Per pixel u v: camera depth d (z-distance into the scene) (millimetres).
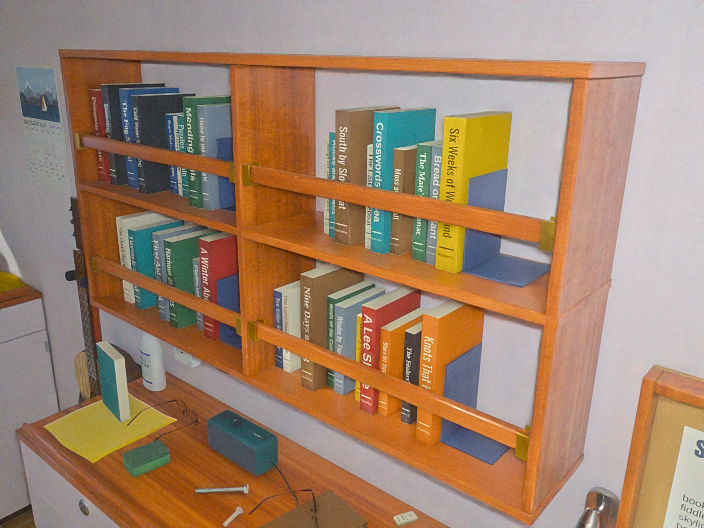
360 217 1117
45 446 1516
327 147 1131
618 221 941
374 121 1012
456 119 918
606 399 1032
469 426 976
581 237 830
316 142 1313
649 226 925
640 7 864
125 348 2086
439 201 918
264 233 1179
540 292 912
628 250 952
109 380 1665
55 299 2357
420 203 937
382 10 1133
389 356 1132
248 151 1176
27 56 2047
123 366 1625
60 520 1586
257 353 1313
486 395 1185
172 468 1491
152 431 1628
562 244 797
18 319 2371
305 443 1579
